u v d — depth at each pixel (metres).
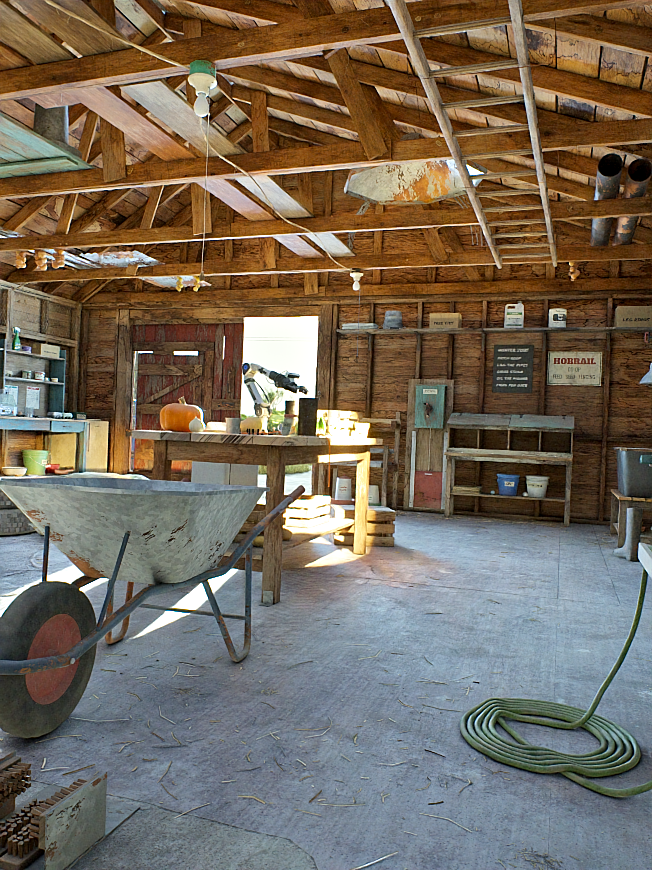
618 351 7.022
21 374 8.025
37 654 1.779
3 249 6.323
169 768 1.658
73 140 6.537
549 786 1.643
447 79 4.931
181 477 8.654
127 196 7.691
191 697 2.103
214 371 8.543
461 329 7.214
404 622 3.051
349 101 3.943
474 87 4.890
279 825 1.436
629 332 6.888
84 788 1.301
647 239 6.281
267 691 2.178
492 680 2.358
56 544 2.085
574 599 3.628
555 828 1.464
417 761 1.746
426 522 6.653
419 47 2.559
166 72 3.020
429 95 2.836
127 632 2.735
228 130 7.571
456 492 7.124
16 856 1.255
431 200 4.921
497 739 1.863
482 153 3.490
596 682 2.376
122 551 1.931
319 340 8.110
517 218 4.877
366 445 4.714
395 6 2.252
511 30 3.977
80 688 1.912
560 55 4.034
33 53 3.124
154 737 1.821
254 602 3.298
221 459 3.379
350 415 4.517
